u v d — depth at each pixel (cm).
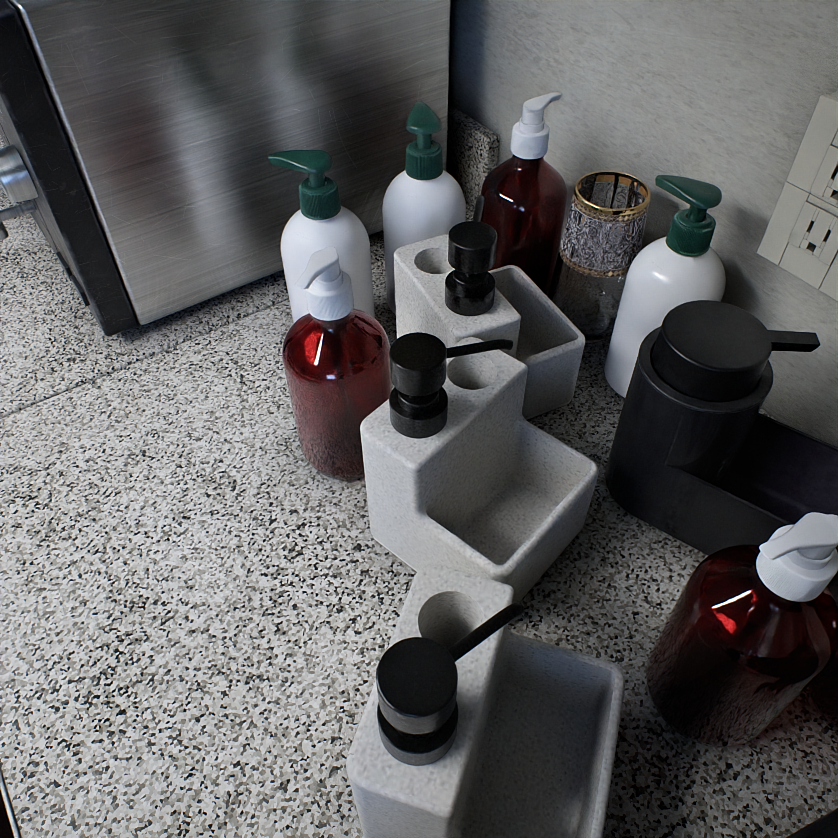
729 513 49.1
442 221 62.1
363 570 52.9
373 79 66.4
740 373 44.0
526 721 44.9
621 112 62.0
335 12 60.4
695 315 47.1
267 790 43.2
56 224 58.7
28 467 59.3
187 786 43.4
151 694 47.0
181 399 64.2
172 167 60.6
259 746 44.9
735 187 56.0
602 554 53.6
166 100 57.0
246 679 47.6
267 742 45.0
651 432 48.9
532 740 44.2
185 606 51.1
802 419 60.3
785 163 51.8
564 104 67.1
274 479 58.3
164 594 51.7
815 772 43.6
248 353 68.0
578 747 43.9
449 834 33.9
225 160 63.0
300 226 58.0
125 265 63.7
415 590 38.2
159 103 56.8
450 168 83.8
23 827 42.0
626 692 46.9
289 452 60.2
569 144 68.8
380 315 71.4
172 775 43.8
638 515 55.0
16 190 58.3
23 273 76.3
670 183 52.0
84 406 63.7
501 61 71.6
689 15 53.0
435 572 38.9
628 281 57.4
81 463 59.6
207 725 45.7
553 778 42.8
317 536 54.8
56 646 49.2
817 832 27.7
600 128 64.8
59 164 55.5
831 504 53.7
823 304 54.2
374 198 75.1
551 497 55.5
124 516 56.1
